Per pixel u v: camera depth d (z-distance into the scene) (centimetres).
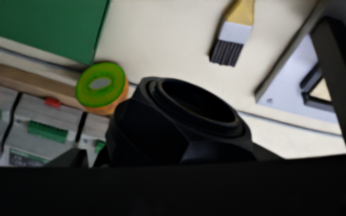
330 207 5.0
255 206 5.2
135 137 9.2
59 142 39.9
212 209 5.2
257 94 39.5
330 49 29.1
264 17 34.2
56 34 34.8
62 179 6.1
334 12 31.4
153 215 5.2
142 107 9.3
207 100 11.4
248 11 32.9
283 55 36.3
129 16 35.9
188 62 38.6
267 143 45.4
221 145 8.8
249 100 41.0
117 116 10.0
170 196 5.6
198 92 11.5
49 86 41.6
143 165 8.7
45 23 34.2
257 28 35.1
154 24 36.1
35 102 41.1
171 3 34.5
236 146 9.0
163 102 9.6
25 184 5.9
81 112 41.9
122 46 38.3
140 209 5.3
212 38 36.4
